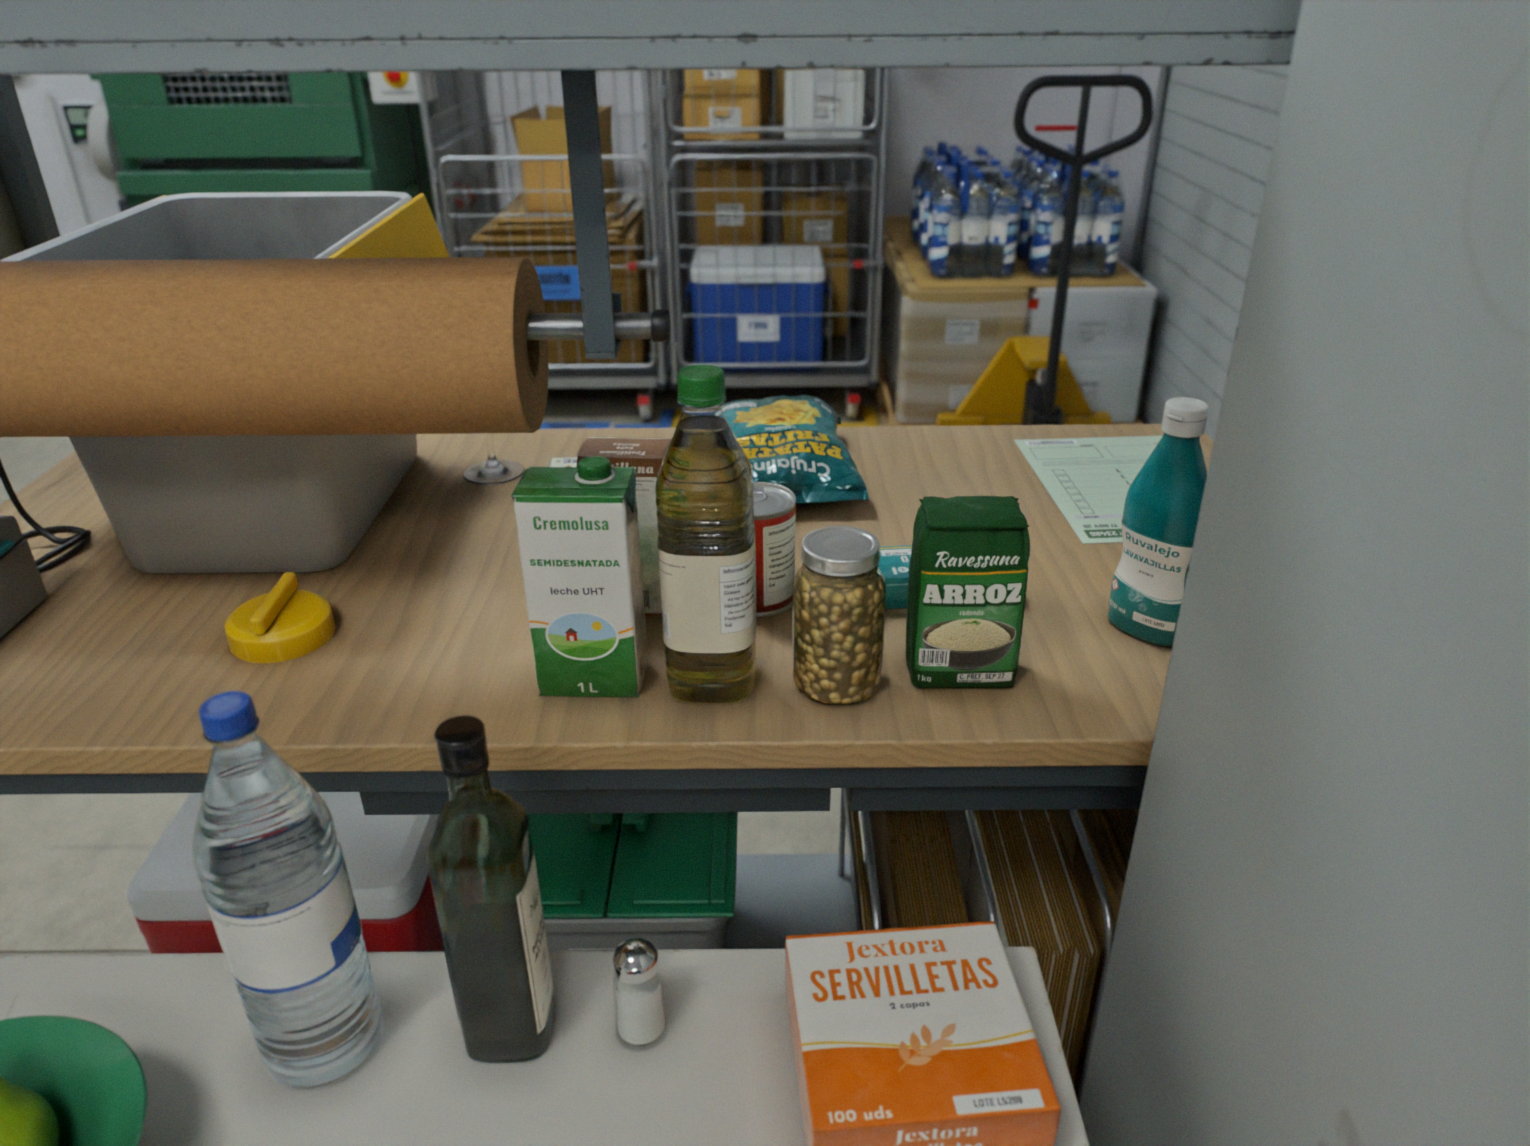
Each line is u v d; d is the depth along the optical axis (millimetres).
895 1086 741
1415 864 501
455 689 976
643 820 1391
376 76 3527
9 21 667
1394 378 515
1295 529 612
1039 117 4245
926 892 1305
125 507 1115
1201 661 746
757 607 1074
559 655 943
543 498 872
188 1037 851
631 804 1092
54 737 919
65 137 4265
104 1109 753
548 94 4199
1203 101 3115
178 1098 805
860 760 916
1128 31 672
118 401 853
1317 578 588
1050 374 3144
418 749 908
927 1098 733
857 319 4479
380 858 1399
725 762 916
